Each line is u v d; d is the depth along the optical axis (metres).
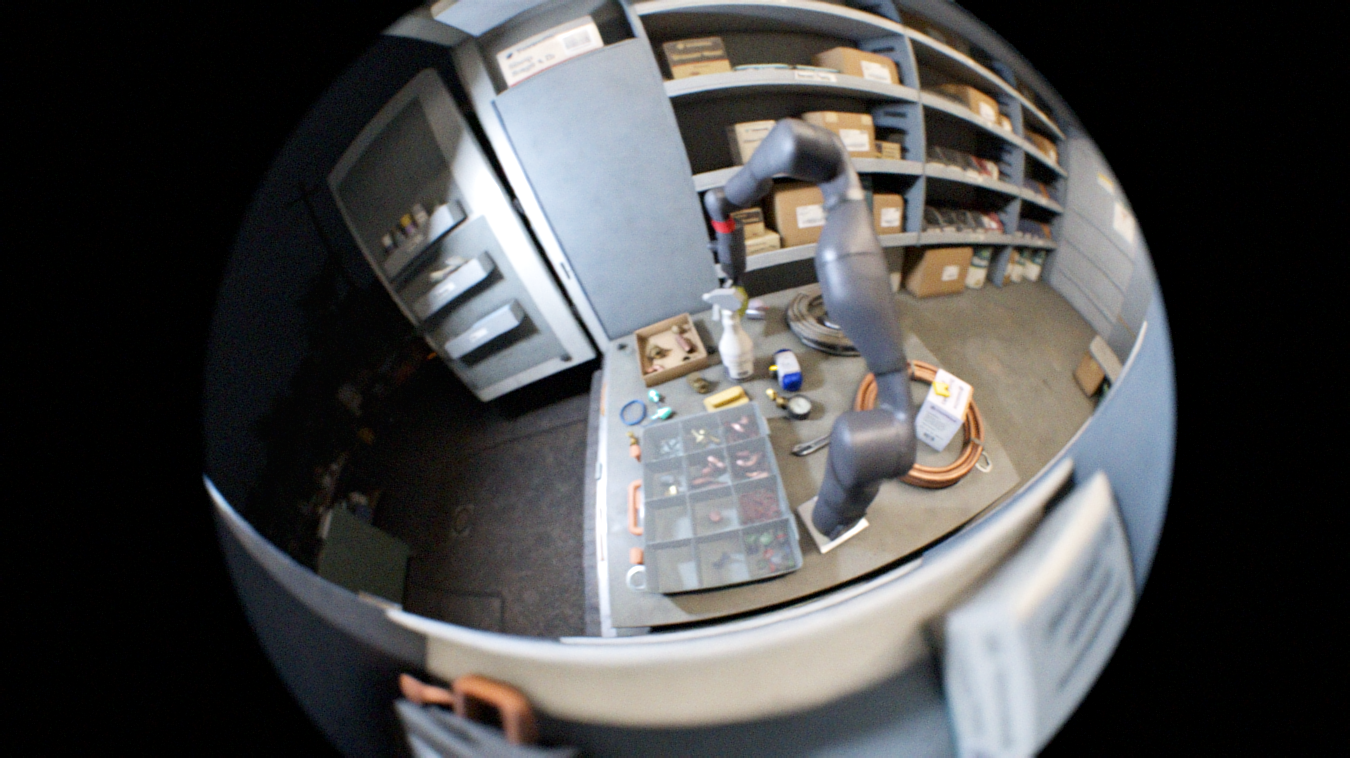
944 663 0.077
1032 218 0.826
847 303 0.287
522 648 0.110
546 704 0.120
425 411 3.144
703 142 0.892
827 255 0.290
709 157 0.947
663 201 0.797
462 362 1.475
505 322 1.245
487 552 1.581
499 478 1.966
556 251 1.091
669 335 1.077
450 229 0.909
